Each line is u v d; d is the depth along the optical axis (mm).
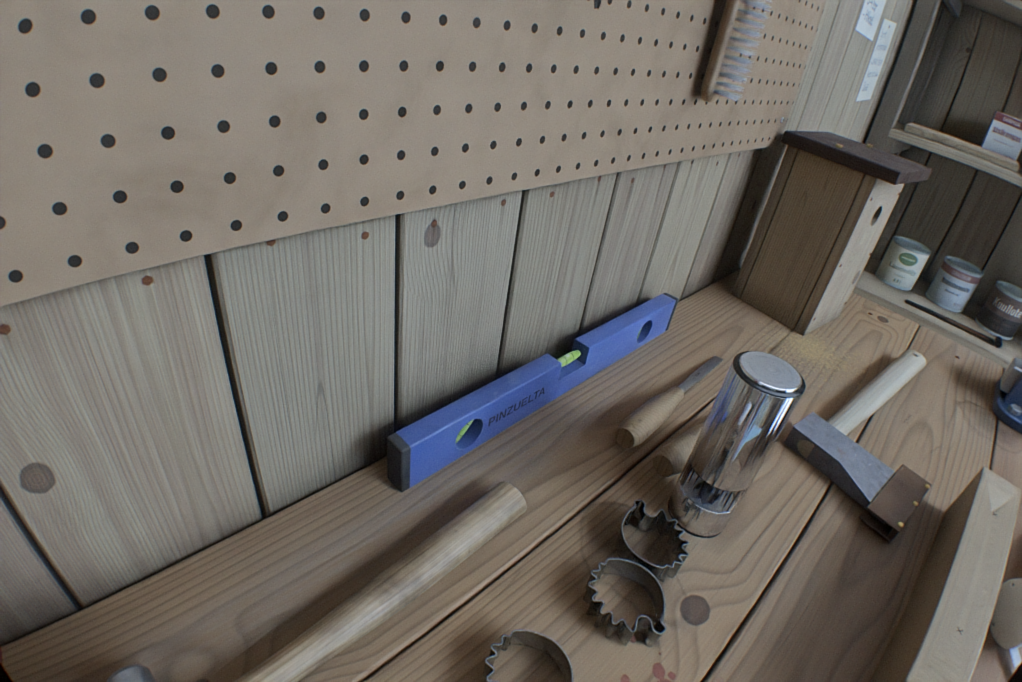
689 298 819
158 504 331
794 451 548
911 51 1067
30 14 158
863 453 523
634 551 423
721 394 390
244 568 364
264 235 276
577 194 496
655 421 524
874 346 771
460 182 356
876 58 995
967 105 1243
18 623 284
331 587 364
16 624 283
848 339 778
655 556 421
